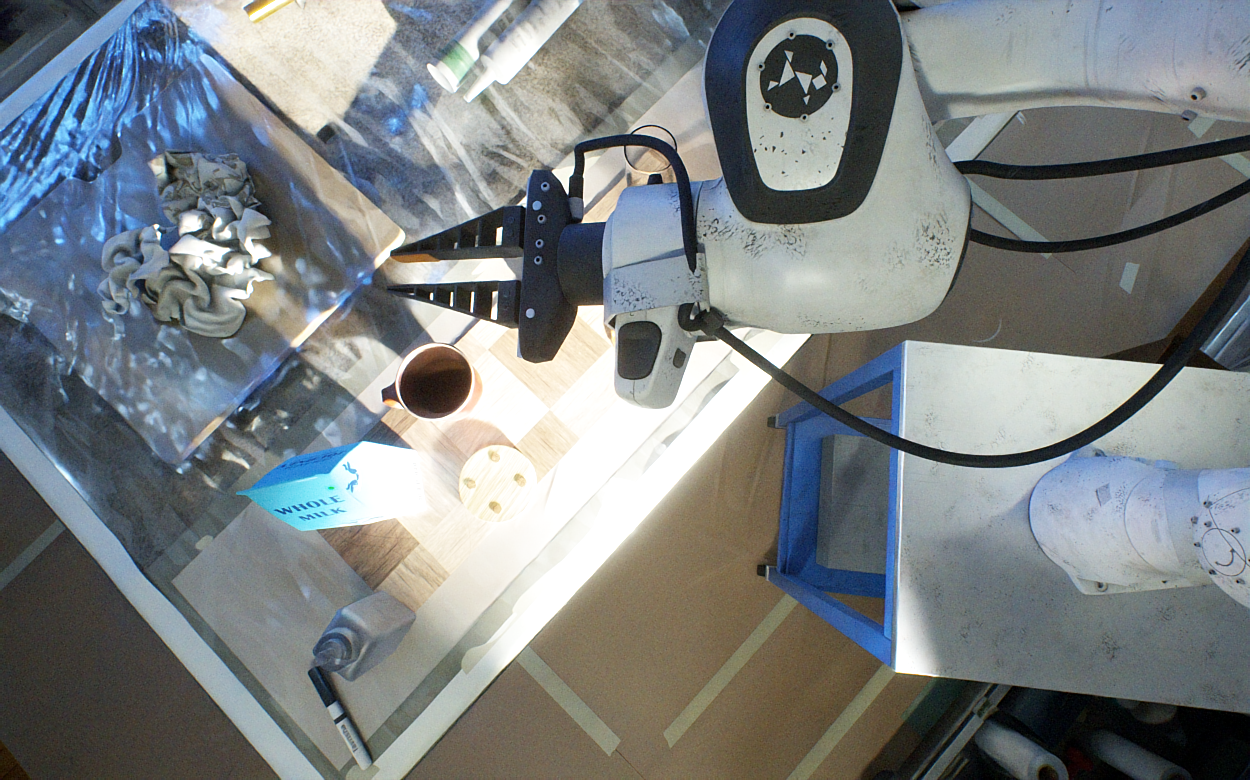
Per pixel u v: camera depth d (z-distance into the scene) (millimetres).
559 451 828
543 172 386
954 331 1771
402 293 413
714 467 1724
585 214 886
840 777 1581
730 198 309
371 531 816
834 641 1637
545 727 1620
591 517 813
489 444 832
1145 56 299
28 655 1687
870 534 1371
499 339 856
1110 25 311
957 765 1406
